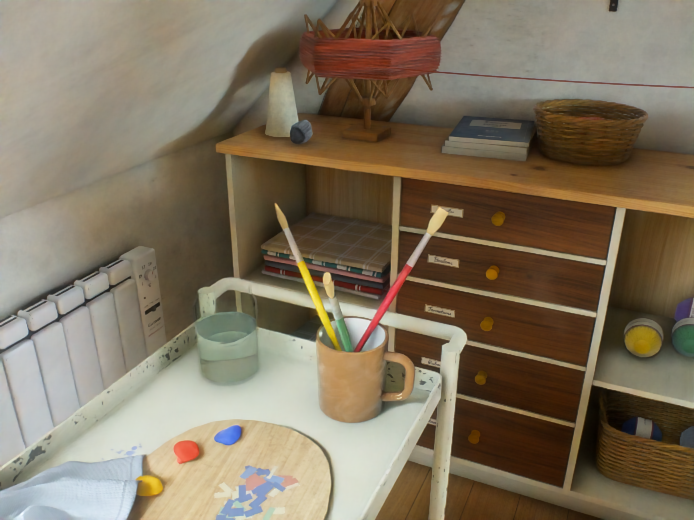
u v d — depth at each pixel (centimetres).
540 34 162.8
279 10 156.2
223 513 60.1
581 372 146.1
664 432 176.1
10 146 116.5
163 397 77.2
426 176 142.7
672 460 152.7
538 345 148.1
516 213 138.5
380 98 186.6
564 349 145.7
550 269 140.0
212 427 71.4
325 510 60.5
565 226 135.0
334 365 69.8
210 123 190.2
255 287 91.4
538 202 135.5
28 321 142.5
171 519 59.4
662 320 171.2
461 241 146.8
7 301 143.9
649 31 152.2
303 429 72.0
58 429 67.7
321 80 193.1
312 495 62.3
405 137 169.7
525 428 158.1
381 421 73.3
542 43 163.4
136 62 125.3
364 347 76.9
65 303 150.2
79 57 108.9
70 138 131.7
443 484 83.9
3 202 133.2
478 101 175.8
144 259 172.5
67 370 153.9
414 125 182.5
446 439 80.8
